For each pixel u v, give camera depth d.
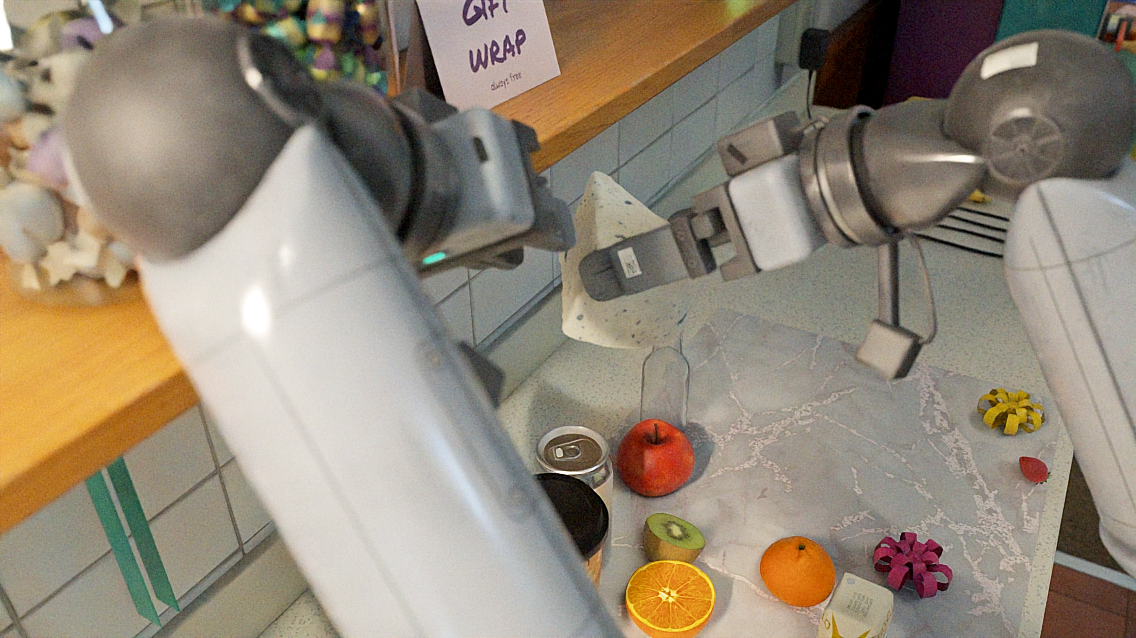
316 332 0.244
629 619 0.737
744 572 0.777
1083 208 0.373
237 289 0.244
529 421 0.953
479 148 0.352
